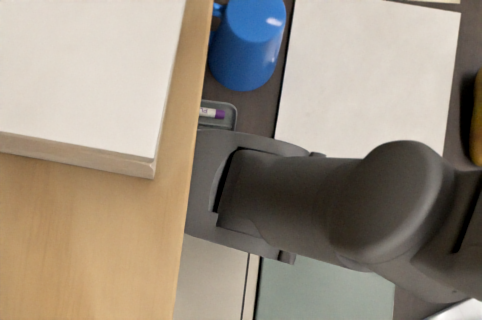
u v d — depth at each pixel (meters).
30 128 0.225
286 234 0.376
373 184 0.300
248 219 0.419
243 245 0.431
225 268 0.564
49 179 0.254
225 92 0.774
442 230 0.277
